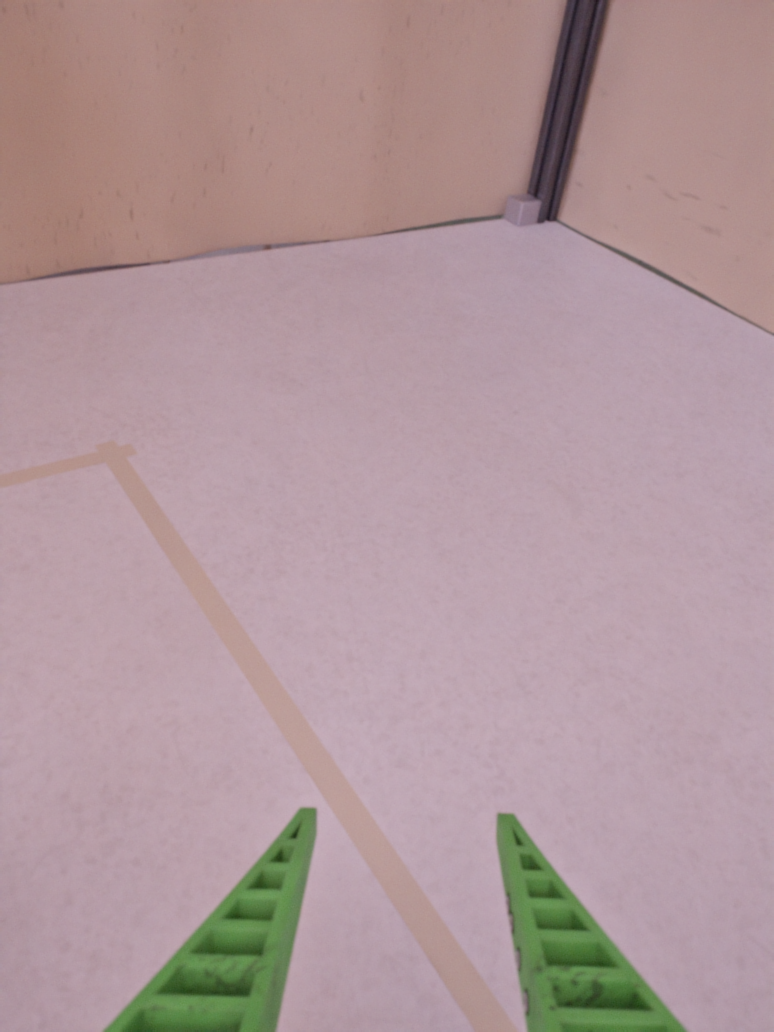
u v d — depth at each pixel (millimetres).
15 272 676
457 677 402
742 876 336
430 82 795
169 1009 123
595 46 834
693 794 364
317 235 821
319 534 474
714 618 455
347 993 286
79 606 411
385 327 691
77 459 503
